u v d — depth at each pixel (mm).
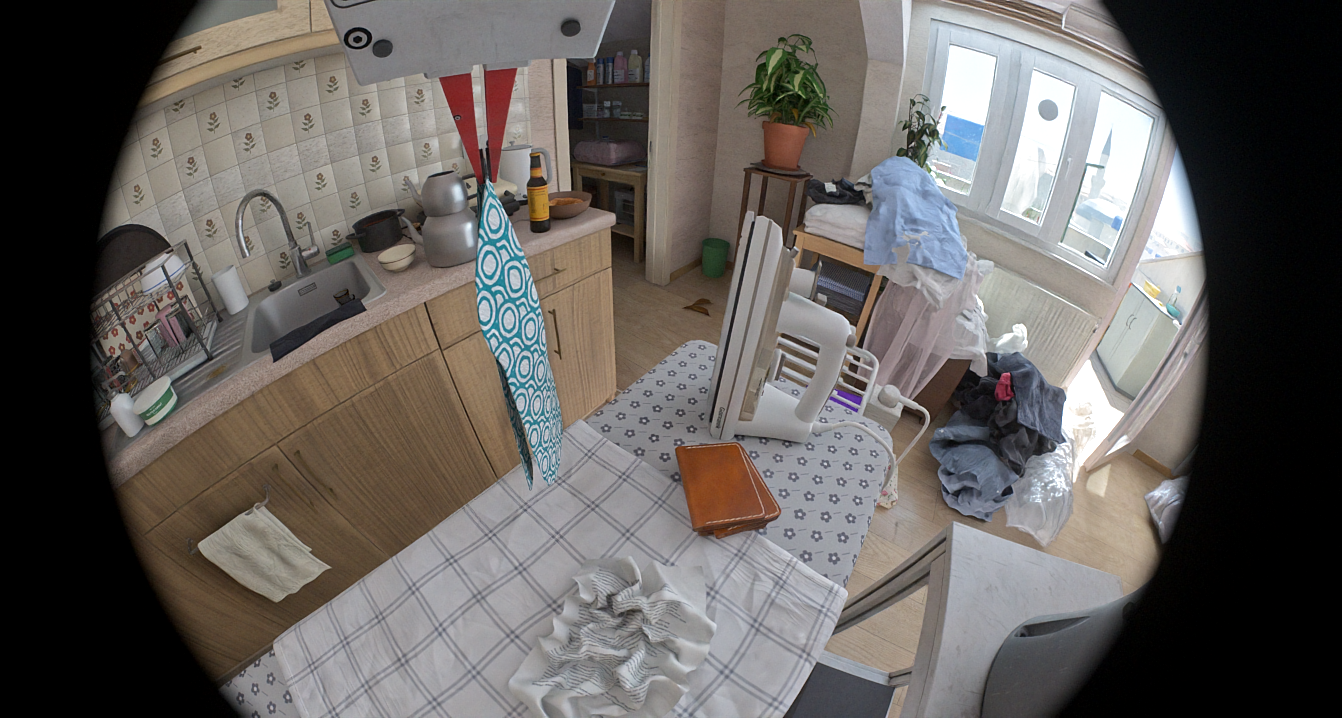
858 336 1752
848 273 1940
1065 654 115
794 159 1878
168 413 329
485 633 258
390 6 56
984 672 184
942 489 1221
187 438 360
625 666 226
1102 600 174
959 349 1277
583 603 289
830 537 350
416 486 935
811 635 258
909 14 1216
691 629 269
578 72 2840
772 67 1508
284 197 745
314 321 604
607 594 284
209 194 534
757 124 2254
